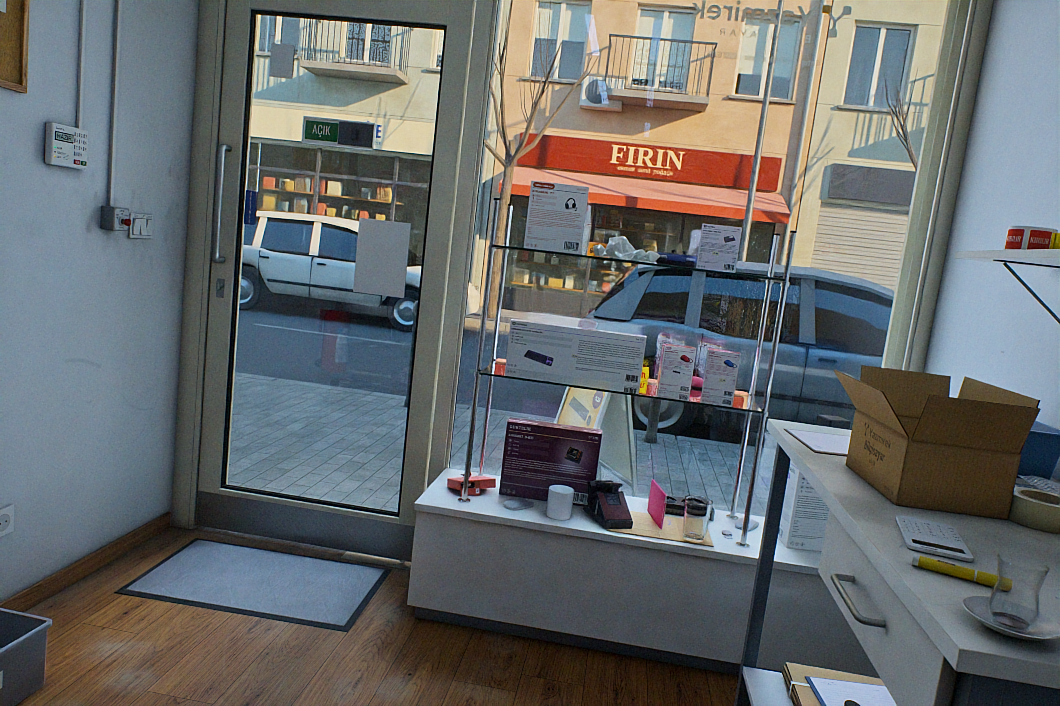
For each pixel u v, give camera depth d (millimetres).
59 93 2242
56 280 2329
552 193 2505
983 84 2486
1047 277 1948
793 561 2384
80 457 2539
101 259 2513
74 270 2398
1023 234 1722
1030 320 2002
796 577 2381
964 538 1253
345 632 2466
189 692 2069
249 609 2526
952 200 2579
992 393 1501
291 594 2660
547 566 2487
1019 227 1729
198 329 3006
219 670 2183
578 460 2647
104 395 2617
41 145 2202
